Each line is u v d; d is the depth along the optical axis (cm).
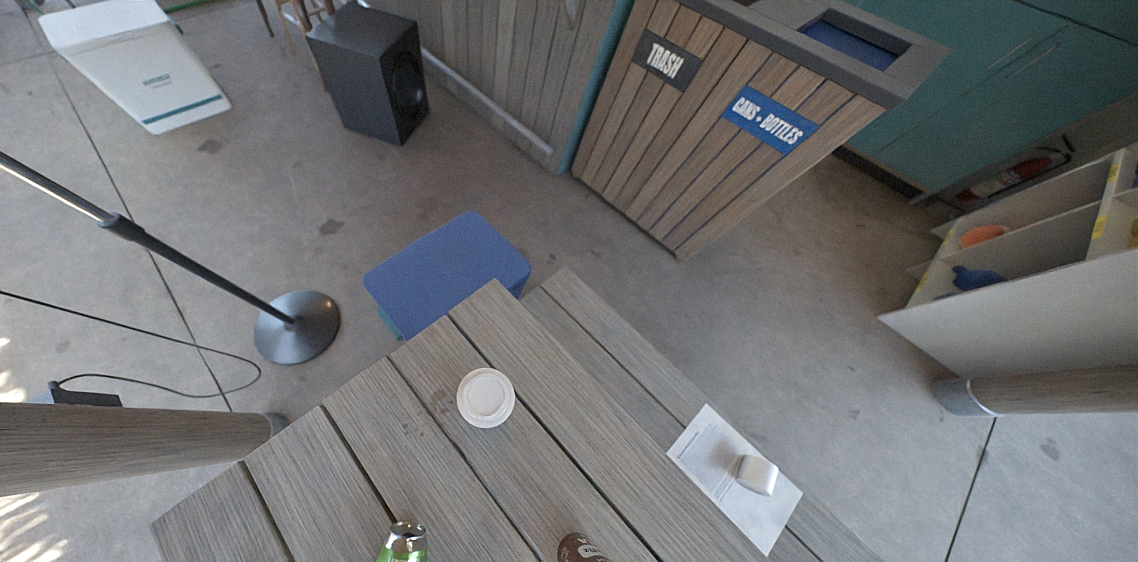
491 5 137.6
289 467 41.6
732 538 41.2
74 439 51.4
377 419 44.8
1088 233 115.3
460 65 177.7
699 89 102.9
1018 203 146.3
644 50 108.0
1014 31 129.3
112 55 138.7
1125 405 94.1
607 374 80.7
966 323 124.7
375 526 39.4
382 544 35.0
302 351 120.9
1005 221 152.0
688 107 108.4
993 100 141.9
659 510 42.1
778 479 72.4
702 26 92.9
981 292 116.6
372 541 38.8
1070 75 126.1
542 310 87.4
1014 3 126.0
